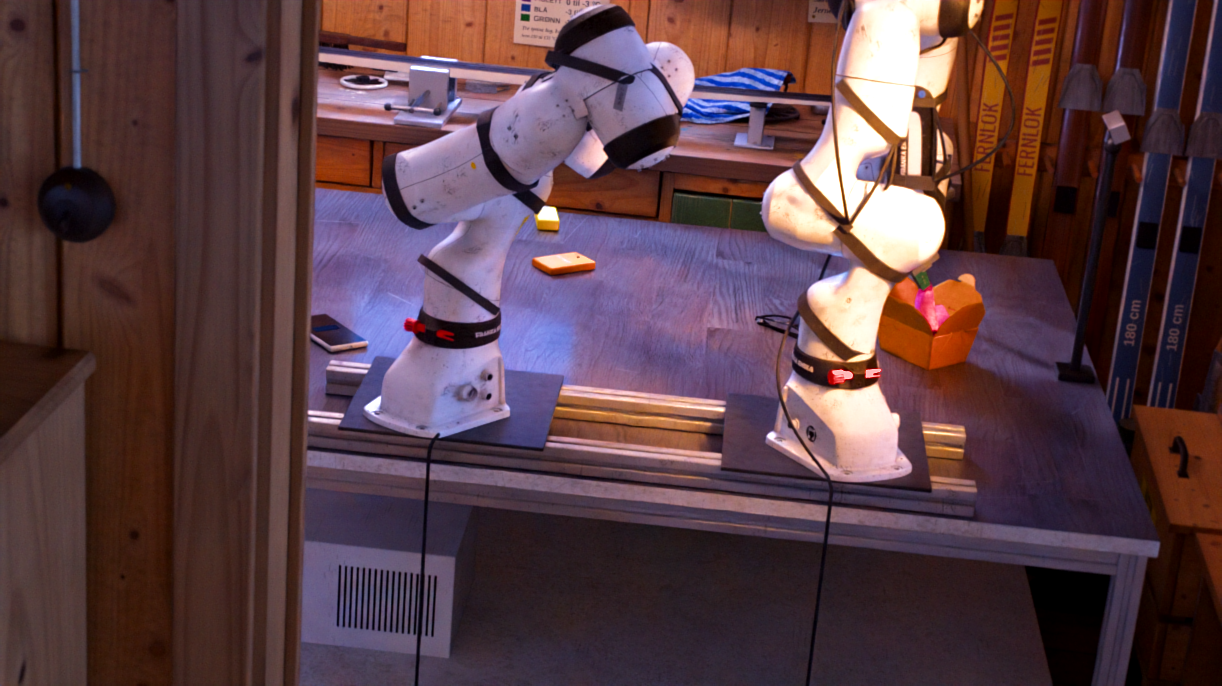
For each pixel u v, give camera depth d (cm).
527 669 354.8
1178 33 446.4
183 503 180.7
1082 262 481.6
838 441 296.9
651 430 320.5
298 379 184.1
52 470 172.3
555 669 355.5
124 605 186.7
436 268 302.3
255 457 179.1
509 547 397.8
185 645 185.4
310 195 178.2
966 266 409.5
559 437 304.8
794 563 400.4
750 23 473.1
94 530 184.6
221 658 185.4
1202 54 462.6
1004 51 452.5
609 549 400.1
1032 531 297.6
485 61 484.1
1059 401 344.7
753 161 427.1
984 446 324.3
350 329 352.0
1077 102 451.6
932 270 405.6
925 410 336.6
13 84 171.6
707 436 319.9
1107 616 303.3
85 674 187.0
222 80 167.4
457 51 484.1
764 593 387.7
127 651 188.3
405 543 353.0
